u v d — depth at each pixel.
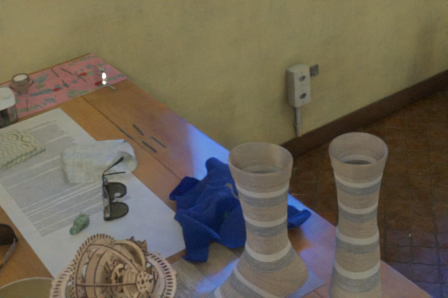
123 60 2.589
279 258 1.248
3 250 1.610
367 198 1.227
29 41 2.396
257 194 1.201
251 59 2.874
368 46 3.176
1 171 1.883
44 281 1.341
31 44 2.402
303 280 1.267
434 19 3.341
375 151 1.264
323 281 1.430
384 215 2.739
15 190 1.803
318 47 3.033
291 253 1.262
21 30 2.372
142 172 1.816
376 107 3.290
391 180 2.918
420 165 2.985
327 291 1.408
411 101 3.397
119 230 1.629
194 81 2.765
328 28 3.033
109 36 2.537
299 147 3.117
